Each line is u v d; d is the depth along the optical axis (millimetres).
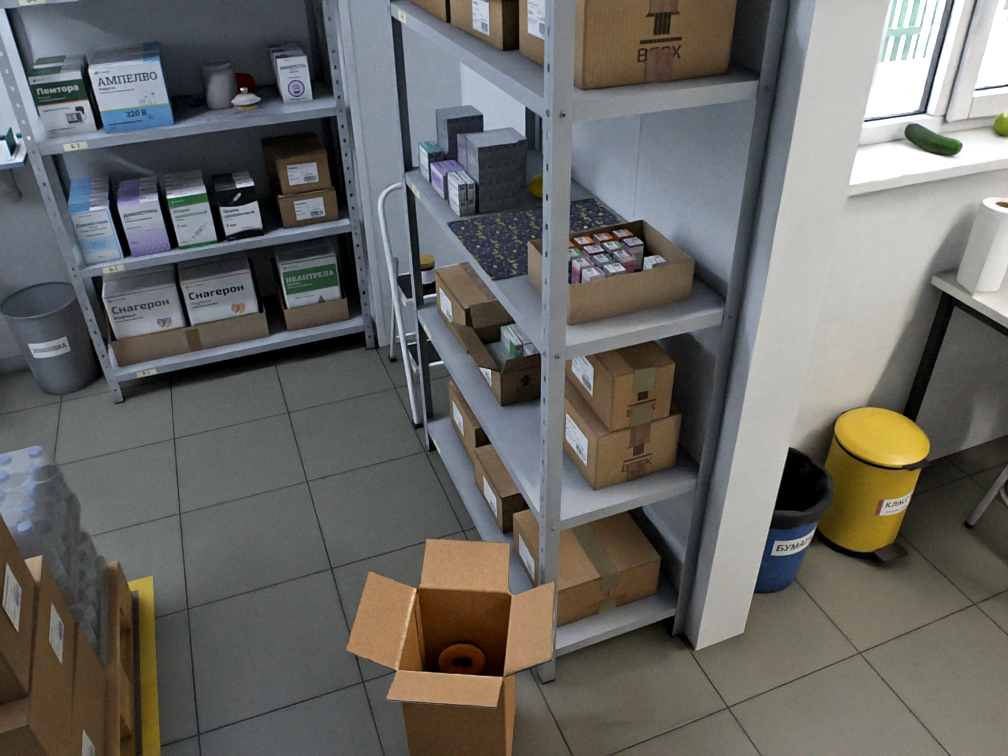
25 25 2575
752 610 2145
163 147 2937
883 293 2099
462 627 1753
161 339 2961
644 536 2033
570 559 1972
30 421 2885
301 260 3023
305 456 2704
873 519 2205
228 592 2222
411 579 2255
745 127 1403
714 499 1793
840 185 1385
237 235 2835
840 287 2024
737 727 1864
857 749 1809
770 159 1360
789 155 1309
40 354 2897
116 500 2535
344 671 2008
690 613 2031
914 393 2312
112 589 2049
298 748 1836
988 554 2289
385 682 1981
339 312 3183
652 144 1710
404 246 3072
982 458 2639
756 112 1312
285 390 3024
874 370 2259
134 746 1829
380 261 3068
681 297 1553
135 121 2521
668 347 1841
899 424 2177
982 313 2039
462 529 2414
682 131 1592
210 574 2277
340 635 2099
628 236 1630
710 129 1502
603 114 1214
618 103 1214
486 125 2670
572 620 1974
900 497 2166
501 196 1923
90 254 2682
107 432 2826
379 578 1667
